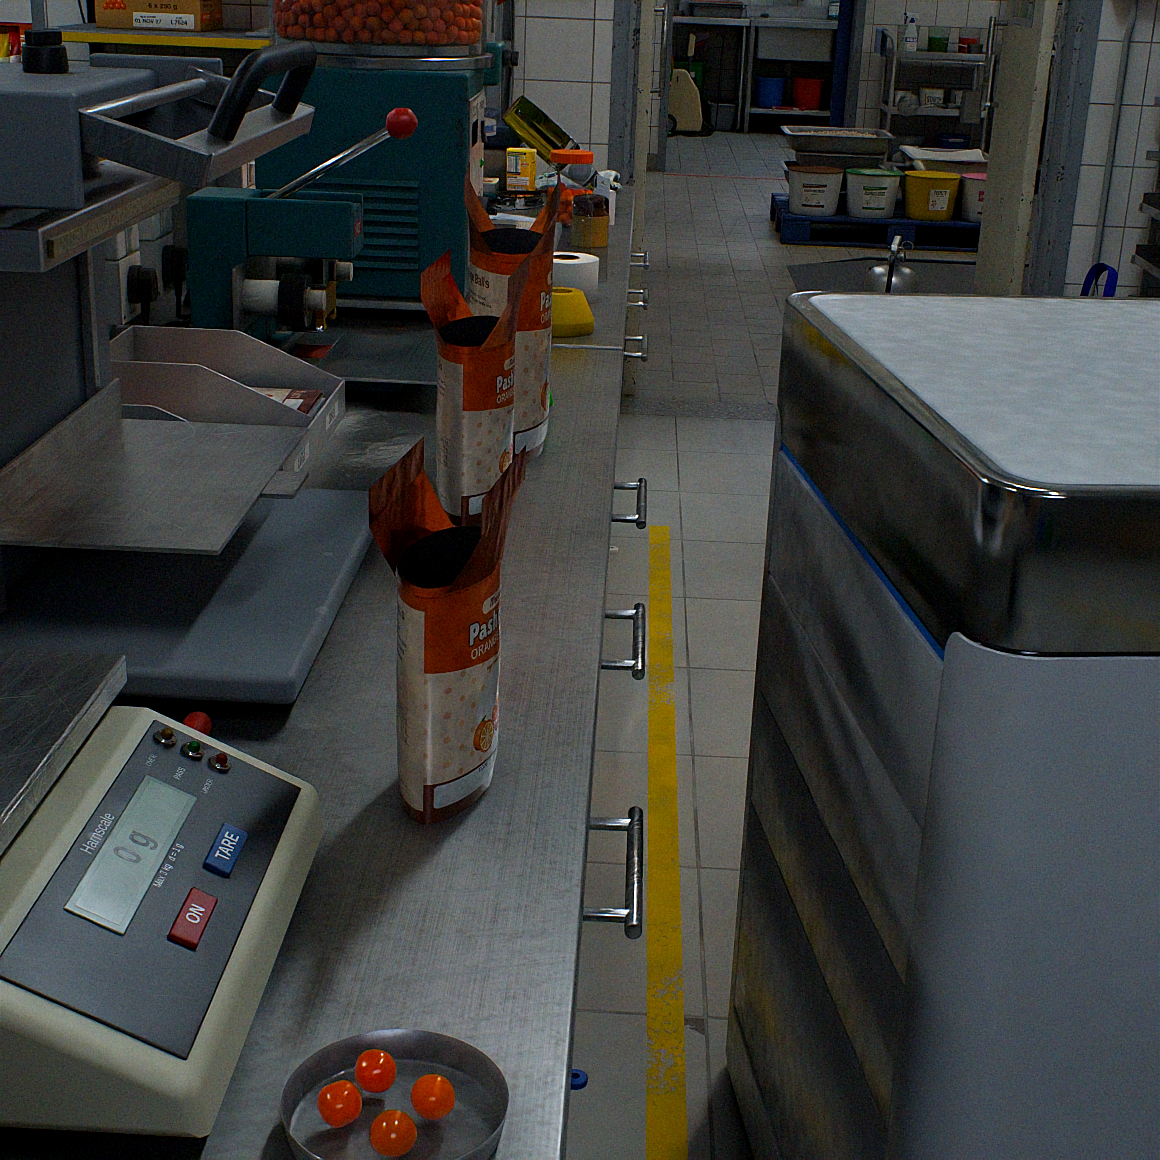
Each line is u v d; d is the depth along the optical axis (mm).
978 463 1246
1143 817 1282
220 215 1935
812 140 8777
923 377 1497
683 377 5784
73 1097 706
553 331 2305
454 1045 787
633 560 4012
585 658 1258
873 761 1491
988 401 1423
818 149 8798
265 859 874
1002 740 1253
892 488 1433
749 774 2021
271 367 1866
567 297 2305
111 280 2112
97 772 874
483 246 1648
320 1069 775
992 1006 1329
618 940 2461
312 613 1230
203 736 953
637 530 4222
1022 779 1260
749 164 11926
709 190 10499
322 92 2273
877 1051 1477
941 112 10629
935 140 11176
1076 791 1268
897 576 1419
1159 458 1275
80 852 805
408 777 1009
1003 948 1311
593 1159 2011
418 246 2338
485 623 1002
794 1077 1789
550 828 1012
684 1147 2037
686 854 2705
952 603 1277
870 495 1501
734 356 6125
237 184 2738
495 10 2900
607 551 1489
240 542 1369
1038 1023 1338
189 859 842
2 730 858
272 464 1339
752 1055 2002
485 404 1509
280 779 949
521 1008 838
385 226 2331
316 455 1720
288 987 847
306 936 892
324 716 1146
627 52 4924
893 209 8626
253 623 1208
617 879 2623
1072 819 1276
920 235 8948
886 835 1451
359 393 1977
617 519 1955
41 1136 735
